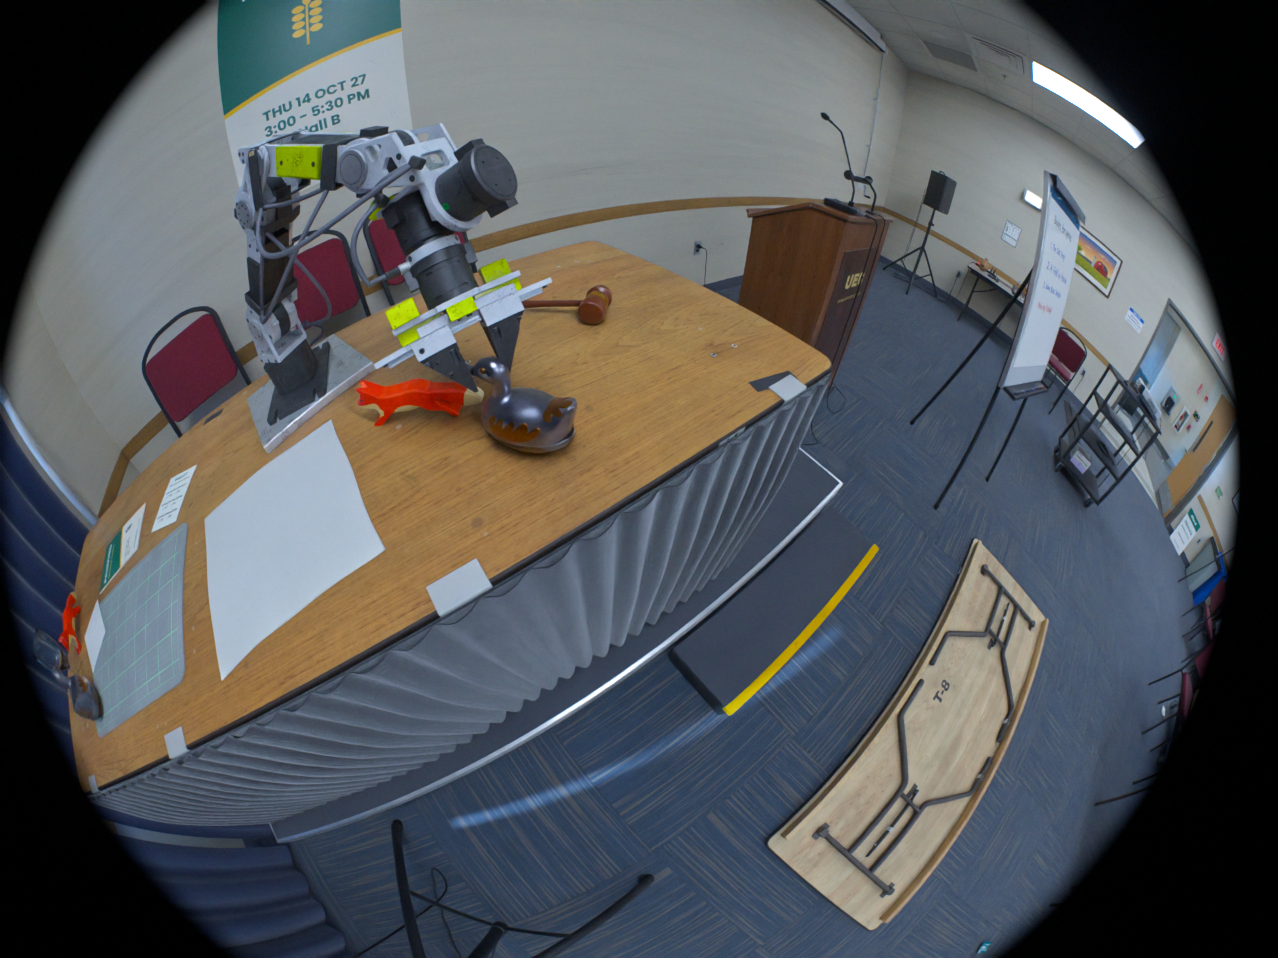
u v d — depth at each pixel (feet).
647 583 2.126
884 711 3.293
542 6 2.694
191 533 1.157
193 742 0.551
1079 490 5.227
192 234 2.161
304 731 0.899
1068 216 1.743
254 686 0.794
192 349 2.536
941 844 1.841
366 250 4.333
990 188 7.292
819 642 4.043
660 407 1.635
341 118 2.666
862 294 5.123
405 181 0.762
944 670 3.452
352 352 1.956
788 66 5.255
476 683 1.503
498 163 0.835
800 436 2.093
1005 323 9.992
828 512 4.689
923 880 1.503
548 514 1.297
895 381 7.501
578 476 1.400
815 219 3.832
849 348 8.282
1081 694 2.295
